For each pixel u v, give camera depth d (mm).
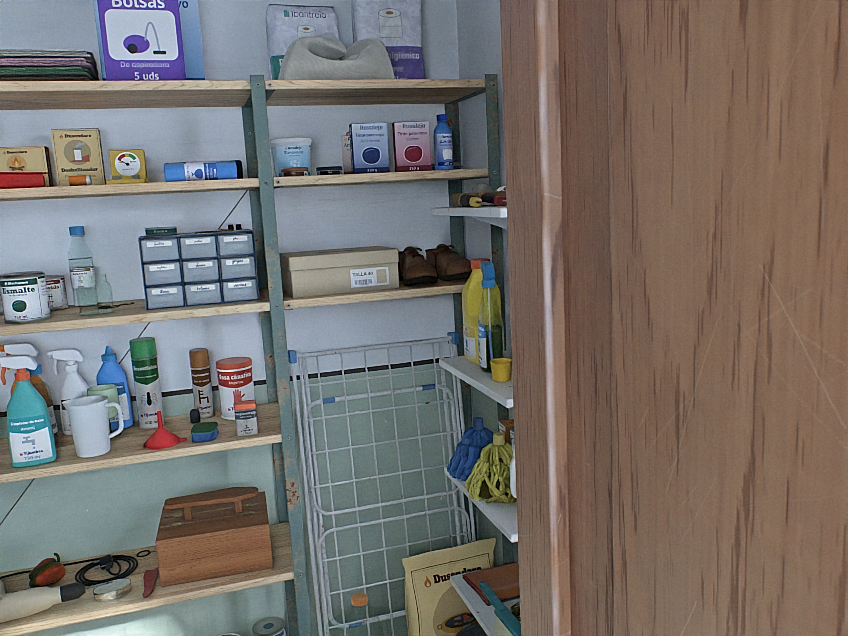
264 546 2112
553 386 200
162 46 1834
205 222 2241
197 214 2230
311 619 2531
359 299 2048
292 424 2036
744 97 102
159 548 2037
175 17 1834
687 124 118
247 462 2386
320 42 1983
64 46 2059
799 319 93
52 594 1949
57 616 1935
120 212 2164
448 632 2272
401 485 2434
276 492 2412
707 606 123
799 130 90
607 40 154
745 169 103
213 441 2004
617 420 157
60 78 1791
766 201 98
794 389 95
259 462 2398
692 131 116
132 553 2268
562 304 196
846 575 88
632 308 145
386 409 2405
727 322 110
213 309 1932
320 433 2447
